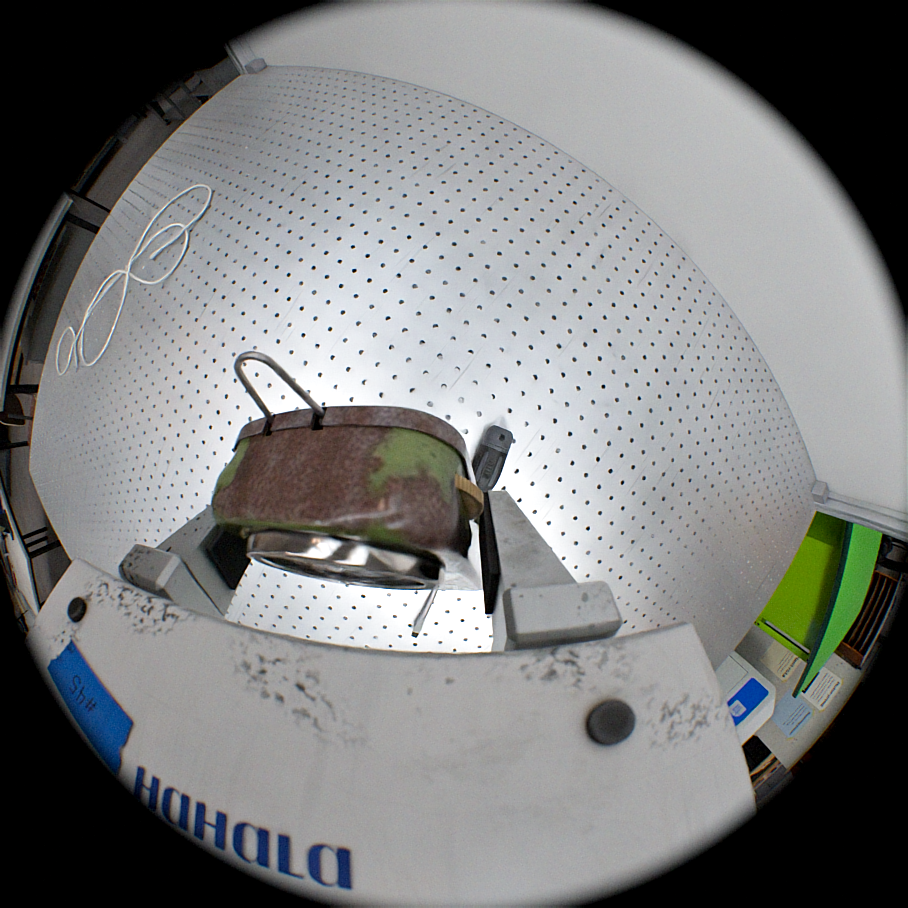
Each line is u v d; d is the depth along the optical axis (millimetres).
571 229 340
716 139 141
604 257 346
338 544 57
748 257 252
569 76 177
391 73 269
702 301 357
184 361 337
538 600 52
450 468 68
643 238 343
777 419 386
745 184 164
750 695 722
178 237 307
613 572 397
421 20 134
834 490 360
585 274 348
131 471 349
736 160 145
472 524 93
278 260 329
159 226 298
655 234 342
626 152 254
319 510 55
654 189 283
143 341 326
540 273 347
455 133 313
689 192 243
